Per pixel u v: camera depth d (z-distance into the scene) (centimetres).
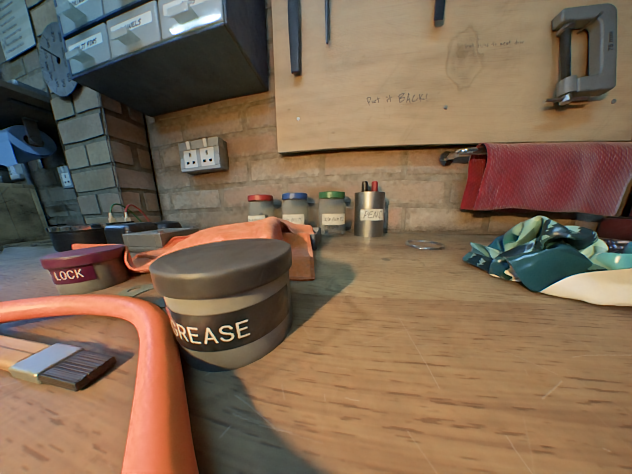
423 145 34.7
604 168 25.8
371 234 36.2
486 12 26.7
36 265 20.2
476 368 6.0
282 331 8.0
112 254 13.8
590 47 24.3
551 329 7.7
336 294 12.5
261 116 41.4
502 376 5.6
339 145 37.2
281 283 7.7
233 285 5.6
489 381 5.5
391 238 34.5
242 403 5.2
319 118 36.5
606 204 27.0
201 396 5.4
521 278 11.7
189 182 49.5
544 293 10.8
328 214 36.1
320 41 32.6
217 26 23.5
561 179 27.4
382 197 34.8
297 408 5.1
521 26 26.3
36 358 5.9
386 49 31.0
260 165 44.6
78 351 6.4
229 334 6.0
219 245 9.4
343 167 41.2
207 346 5.9
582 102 27.2
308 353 7.3
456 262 18.6
